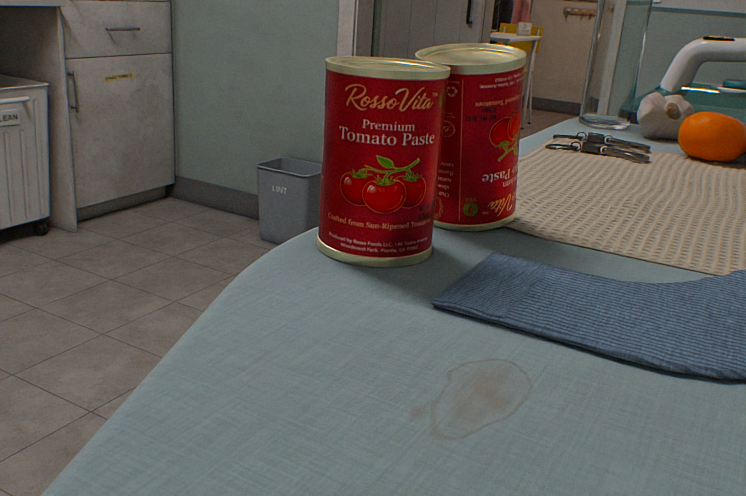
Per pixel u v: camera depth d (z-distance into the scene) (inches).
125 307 93.01
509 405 11.58
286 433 10.46
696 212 23.07
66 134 111.99
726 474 10.25
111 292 96.99
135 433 10.21
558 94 274.17
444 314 14.66
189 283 101.54
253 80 122.61
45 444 65.55
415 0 156.95
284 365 12.29
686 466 10.37
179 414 10.72
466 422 11.04
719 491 9.88
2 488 59.73
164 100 130.22
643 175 27.56
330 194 16.84
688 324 14.55
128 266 105.80
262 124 124.14
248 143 126.75
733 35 86.10
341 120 16.07
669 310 15.15
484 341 13.64
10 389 73.53
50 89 111.02
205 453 9.89
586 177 26.61
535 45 238.44
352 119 15.88
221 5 121.77
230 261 110.37
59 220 118.42
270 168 114.45
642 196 23.83
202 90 128.72
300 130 120.57
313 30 114.27
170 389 11.34
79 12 110.98
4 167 105.75
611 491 9.72
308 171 120.57
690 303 15.59
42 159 110.95
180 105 132.23
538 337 13.96
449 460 10.12
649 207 22.92
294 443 10.24
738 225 22.02
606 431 11.07
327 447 10.21
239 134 127.21
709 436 11.13
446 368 12.57
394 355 12.89
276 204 116.25
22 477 61.17
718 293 16.25
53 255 107.80
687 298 15.85
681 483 9.99
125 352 82.17
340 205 16.66
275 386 11.64
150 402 10.97
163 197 138.98
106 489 9.08
